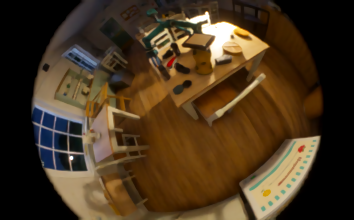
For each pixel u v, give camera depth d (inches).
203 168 40.09
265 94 36.45
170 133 52.18
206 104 31.36
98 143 33.19
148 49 17.97
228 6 65.55
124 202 26.66
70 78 36.65
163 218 27.14
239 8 52.11
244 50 19.21
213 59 22.24
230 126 41.41
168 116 55.63
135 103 70.26
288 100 26.79
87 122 48.23
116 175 38.47
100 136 32.94
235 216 11.00
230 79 47.51
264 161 27.41
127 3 51.47
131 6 61.83
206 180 37.21
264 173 19.57
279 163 15.35
